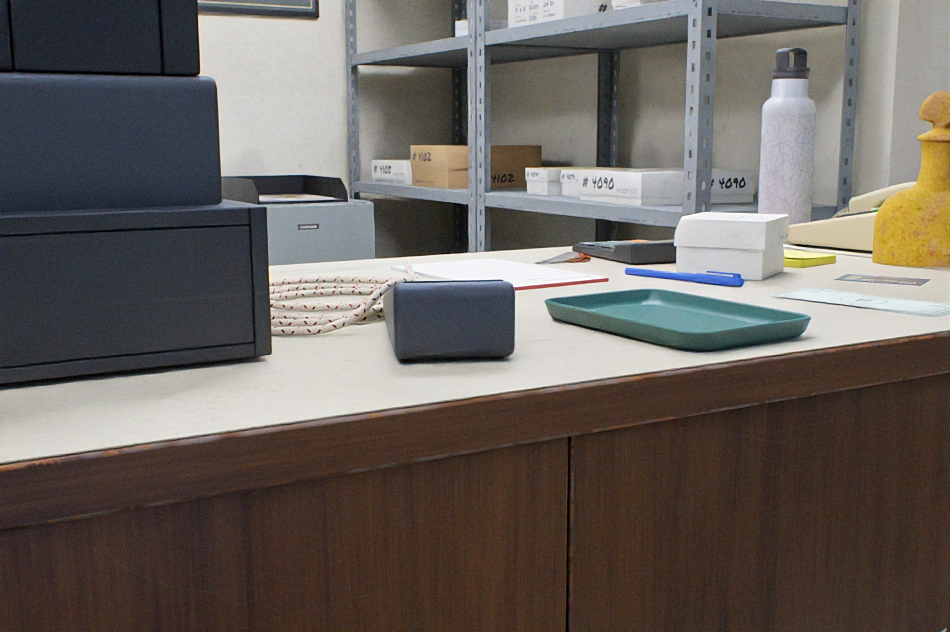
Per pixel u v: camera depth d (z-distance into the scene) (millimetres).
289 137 3228
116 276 663
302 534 609
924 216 1199
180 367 704
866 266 1228
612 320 804
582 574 716
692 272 1140
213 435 551
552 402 652
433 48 2746
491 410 630
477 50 2545
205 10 3038
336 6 3240
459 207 3504
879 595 874
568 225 3062
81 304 655
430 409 610
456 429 620
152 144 691
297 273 1181
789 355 747
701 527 763
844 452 827
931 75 2101
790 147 1472
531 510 687
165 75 696
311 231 2859
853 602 859
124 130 681
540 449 683
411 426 605
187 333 690
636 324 781
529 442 648
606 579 727
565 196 2441
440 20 3416
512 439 641
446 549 659
